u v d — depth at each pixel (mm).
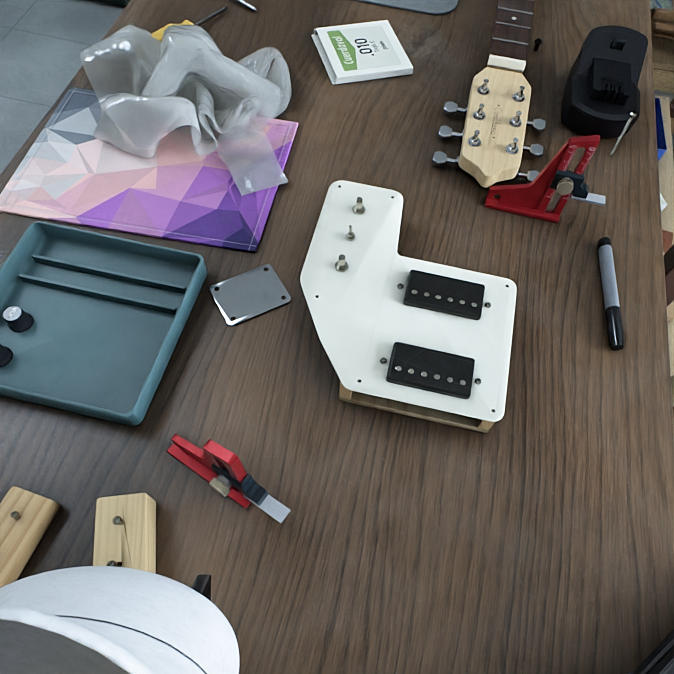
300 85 578
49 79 1857
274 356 425
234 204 491
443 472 389
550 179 473
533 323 452
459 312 408
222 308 440
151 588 116
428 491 382
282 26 625
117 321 427
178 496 371
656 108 1594
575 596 354
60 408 388
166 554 353
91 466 377
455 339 402
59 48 1936
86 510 363
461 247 486
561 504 383
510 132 521
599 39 555
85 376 404
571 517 379
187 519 364
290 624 338
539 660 336
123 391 400
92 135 522
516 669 333
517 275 475
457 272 431
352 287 419
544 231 501
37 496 353
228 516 366
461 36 636
